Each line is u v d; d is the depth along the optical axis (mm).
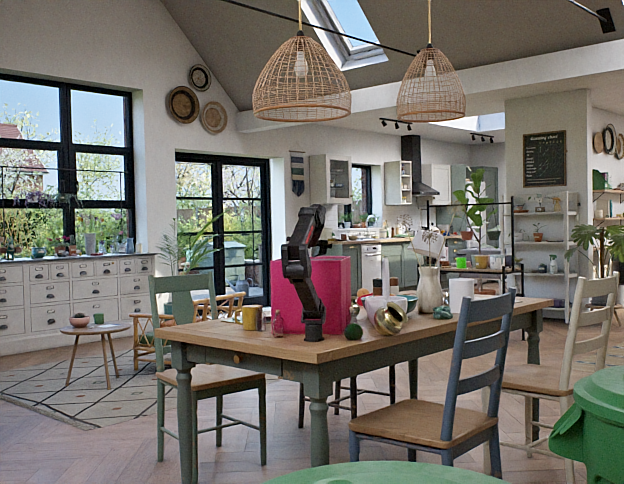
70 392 4809
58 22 6996
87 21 7234
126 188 7870
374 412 2534
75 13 7133
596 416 1654
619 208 9613
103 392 4788
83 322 4979
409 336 2556
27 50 6759
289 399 4507
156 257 7879
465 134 11453
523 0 5767
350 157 9949
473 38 6289
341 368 2363
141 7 7723
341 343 2343
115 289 7188
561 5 5641
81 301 6903
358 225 10667
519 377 3045
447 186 11927
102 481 3120
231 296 5565
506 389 2981
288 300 2557
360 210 17051
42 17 6871
